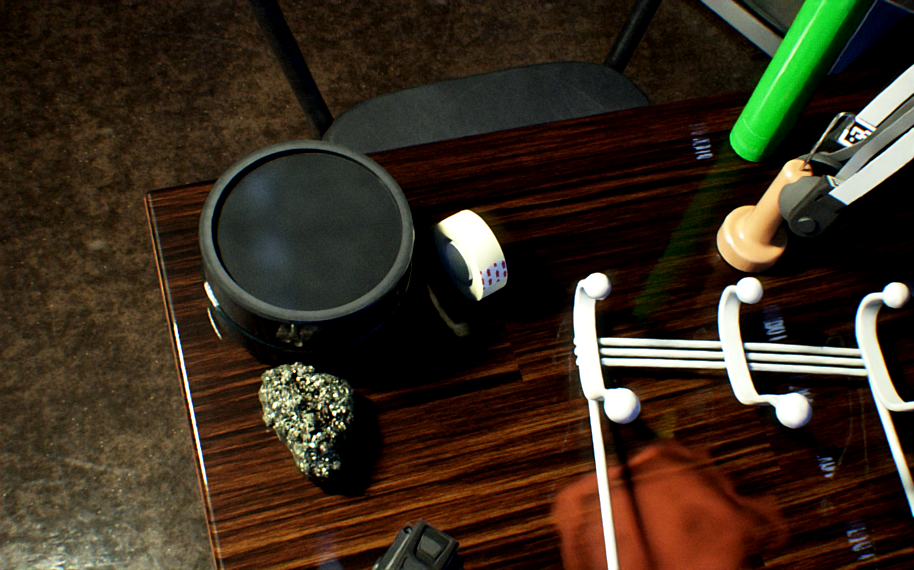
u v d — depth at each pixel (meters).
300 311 0.637
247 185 0.677
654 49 1.857
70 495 1.395
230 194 0.672
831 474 0.702
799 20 0.701
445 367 0.704
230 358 0.690
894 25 1.922
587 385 0.686
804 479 0.698
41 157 1.618
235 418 0.672
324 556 0.640
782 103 0.750
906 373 0.743
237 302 0.637
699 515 0.678
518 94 1.204
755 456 0.701
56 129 1.643
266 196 0.675
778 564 0.670
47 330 1.494
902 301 0.700
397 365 0.701
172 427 1.451
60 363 1.474
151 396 1.468
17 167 1.605
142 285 1.541
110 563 1.362
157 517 1.395
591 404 0.690
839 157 0.700
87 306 1.517
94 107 1.669
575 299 0.719
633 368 0.720
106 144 1.641
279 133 1.687
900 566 0.679
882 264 0.782
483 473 0.675
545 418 0.696
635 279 0.752
